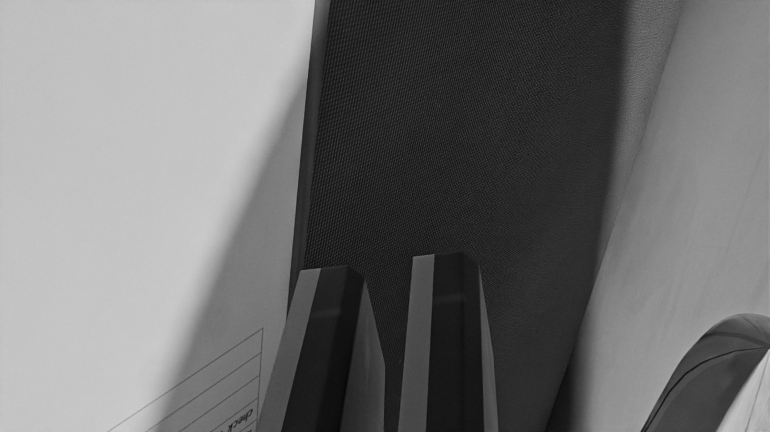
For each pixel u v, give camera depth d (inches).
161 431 13.17
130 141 10.47
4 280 9.80
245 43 11.31
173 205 11.48
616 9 20.38
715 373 11.60
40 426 11.14
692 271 26.26
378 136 14.87
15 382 10.52
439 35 15.07
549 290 24.43
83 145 9.94
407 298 18.04
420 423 4.35
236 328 13.62
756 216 24.82
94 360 11.46
